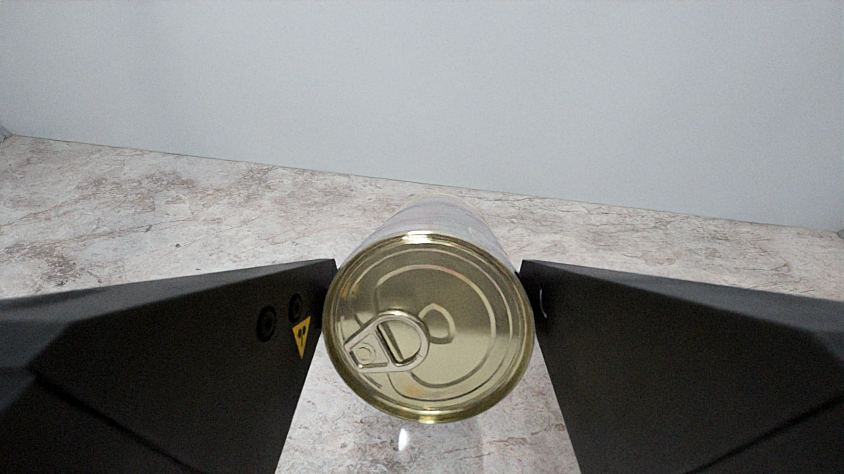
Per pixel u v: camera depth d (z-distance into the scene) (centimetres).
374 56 26.3
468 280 9.9
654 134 27.1
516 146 30.9
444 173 35.8
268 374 7.0
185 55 29.7
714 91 23.5
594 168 31.2
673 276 29.4
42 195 38.5
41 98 38.6
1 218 36.4
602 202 34.7
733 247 31.2
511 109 27.8
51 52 32.5
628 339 5.6
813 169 26.9
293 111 32.7
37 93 38.0
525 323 10.0
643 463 5.2
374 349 10.8
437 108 29.1
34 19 29.7
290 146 37.0
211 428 5.2
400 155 34.8
